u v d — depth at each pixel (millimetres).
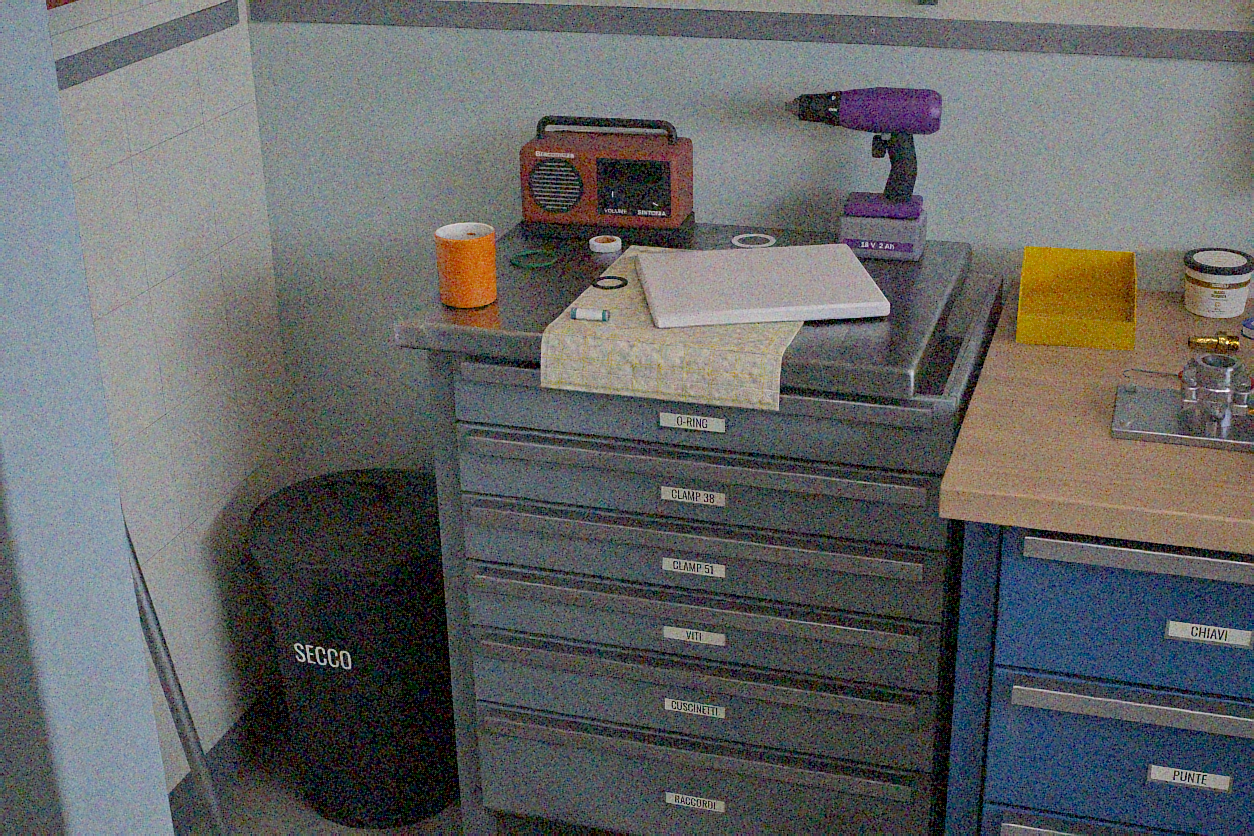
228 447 2786
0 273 383
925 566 2151
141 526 2565
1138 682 1900
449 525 2379
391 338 2847
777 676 2281
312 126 2739
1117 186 2380
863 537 2163
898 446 2099
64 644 421
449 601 2429
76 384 414
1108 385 2100
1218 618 1840
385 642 2624
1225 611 1835
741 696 2313
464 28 2593
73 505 419
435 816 2812
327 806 2789
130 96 2423
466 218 2717
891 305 2234
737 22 2452
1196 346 2183
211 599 2783
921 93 2322
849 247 2410
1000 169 2422
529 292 2313
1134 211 2386
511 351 2188
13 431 394
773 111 2493
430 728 2736
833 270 2292
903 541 2147
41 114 391
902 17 2378
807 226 2545
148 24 2445
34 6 384
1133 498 1815
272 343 2889
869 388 2055
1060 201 2413
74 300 410
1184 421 1966
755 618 2228
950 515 1865
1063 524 1828
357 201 2766
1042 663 1928
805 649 2253
